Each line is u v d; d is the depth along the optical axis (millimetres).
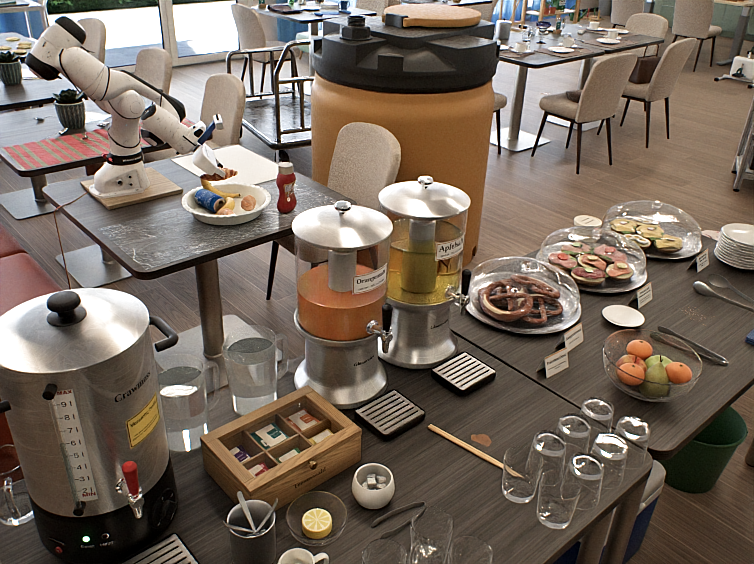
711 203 4743
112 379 1074
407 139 3296
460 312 1667
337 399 1611
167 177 2846
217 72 7533
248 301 3455
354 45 3151
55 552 1227
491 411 1633
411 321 1722
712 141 5946
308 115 5240
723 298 2094
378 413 1583
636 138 5954
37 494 1168
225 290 3541
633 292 2142
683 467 2380
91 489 1143
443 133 3318
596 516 1369
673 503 2392
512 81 7589
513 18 9959
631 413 1642
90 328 1092
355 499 1364
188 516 1337
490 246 4069
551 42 5639
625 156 5537
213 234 2400
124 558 1250
